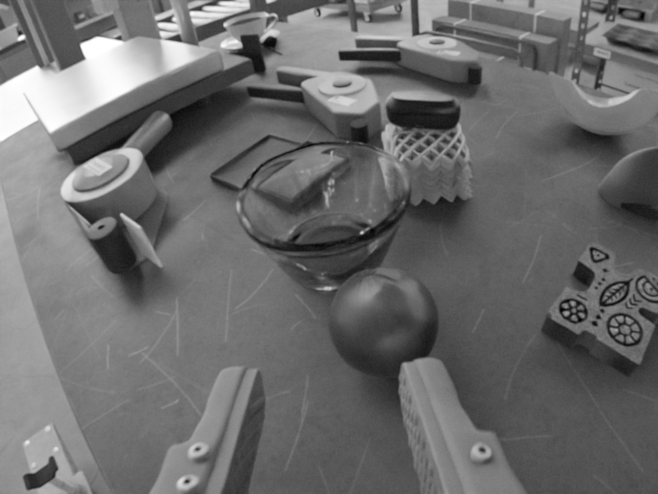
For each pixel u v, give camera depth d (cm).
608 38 142.2
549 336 29.2
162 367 32.7
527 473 22.4
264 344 33.1
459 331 31.1
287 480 24.9
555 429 24.0
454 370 28.8
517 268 34.5
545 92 57.7
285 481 24.8
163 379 31.8
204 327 35.2
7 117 121.7
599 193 39.7
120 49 81.7
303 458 25.8
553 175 43.0
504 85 60.7
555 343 28.7
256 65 78.7
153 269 41.6
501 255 35.9
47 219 52.6
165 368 32.6
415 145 41.2
